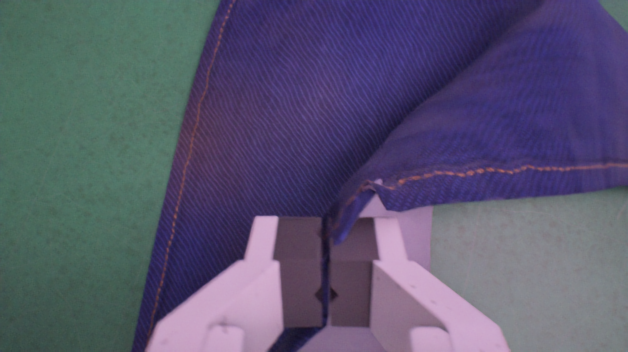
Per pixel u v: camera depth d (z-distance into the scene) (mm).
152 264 190
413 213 153
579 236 195
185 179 196
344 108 182
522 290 191
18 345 186
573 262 193
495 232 195
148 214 195
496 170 107
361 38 186
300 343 98
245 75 191
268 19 192
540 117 122
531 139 117
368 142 186
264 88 187
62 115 202
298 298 91
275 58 188
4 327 187
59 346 186
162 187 197
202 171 195
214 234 192
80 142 200
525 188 108
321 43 185
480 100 120
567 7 149
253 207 192
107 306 189
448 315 71
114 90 204
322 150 184
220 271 190
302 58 185
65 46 208
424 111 122
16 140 200
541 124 121
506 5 178
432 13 189
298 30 188
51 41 208
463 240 194
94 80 205
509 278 192
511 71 129
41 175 198
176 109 203
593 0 163
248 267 84
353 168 187
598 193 198
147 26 209
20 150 199
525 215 196
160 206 196
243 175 192
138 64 206
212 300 76
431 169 101
